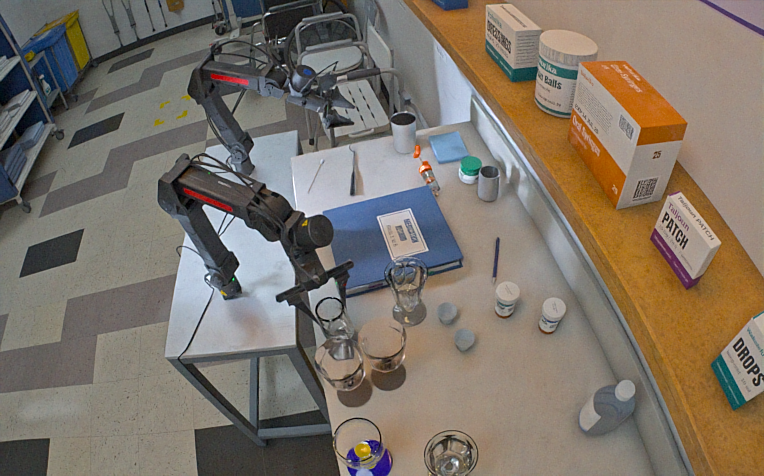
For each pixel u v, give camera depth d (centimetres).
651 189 51.8
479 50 83.4
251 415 168.4
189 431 177.8
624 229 51.3
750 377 31.2
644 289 45.5
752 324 30.8
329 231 87.4
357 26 295.9
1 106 314.4
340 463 83.3
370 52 241.3
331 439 173.1
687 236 42.5
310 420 179.2
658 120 44.6
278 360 199.2
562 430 82.3
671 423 68.7
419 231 116.2
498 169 121.6
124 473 162.6
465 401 89.6
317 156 146.2
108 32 459.5
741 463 30.3
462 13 96.8
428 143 145.1
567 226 104.1
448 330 101.1
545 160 58.9
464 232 119.4
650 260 47.9
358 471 81.1
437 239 113.9
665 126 44.1
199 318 118.2
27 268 254.1
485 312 103.1
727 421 33.2
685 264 43.8
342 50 289.2
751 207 44.4
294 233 86.5
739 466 30.1
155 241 256.4
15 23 351.7
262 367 197.4
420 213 120.2
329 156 145.6
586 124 56.5
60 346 210.2
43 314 226.2
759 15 35.2
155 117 355.5
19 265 257.2
